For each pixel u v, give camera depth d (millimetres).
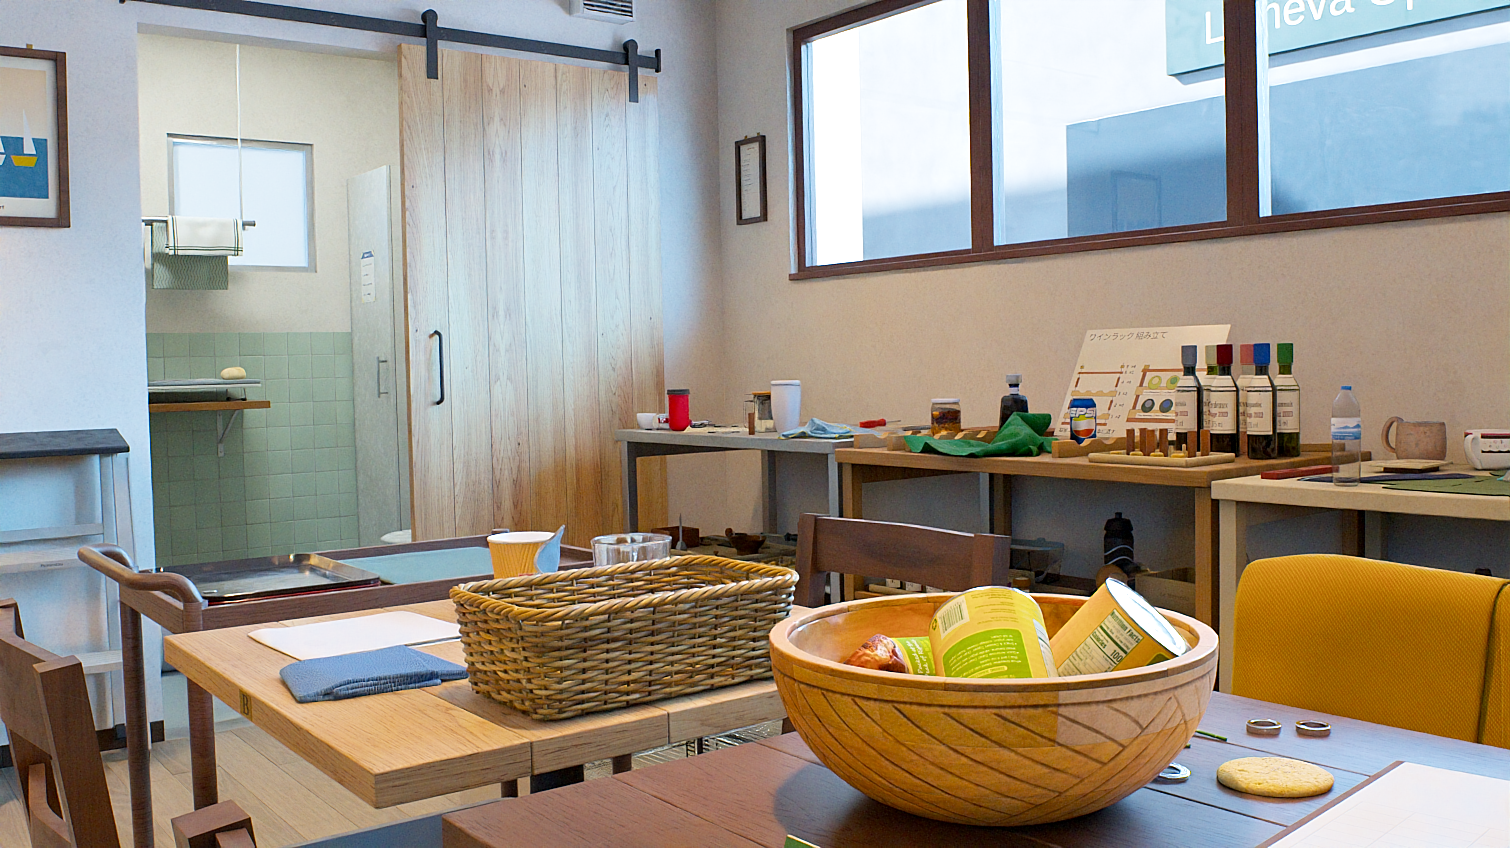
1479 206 2641
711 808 878
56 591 3445
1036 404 3623
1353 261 2877
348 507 5660
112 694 3494
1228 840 793
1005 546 1600
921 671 896
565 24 4353
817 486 4388
